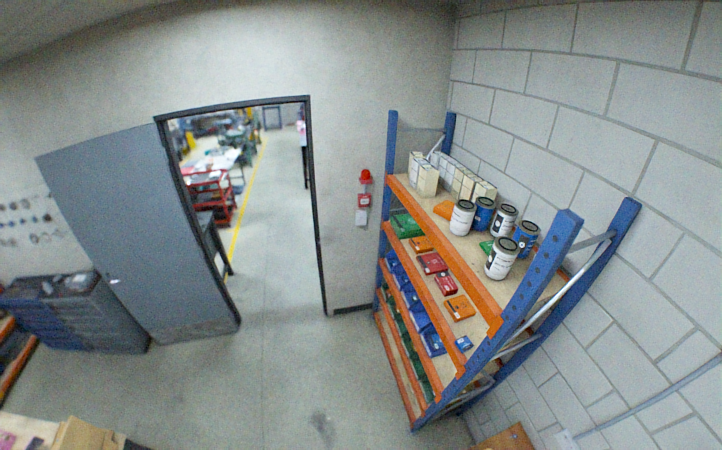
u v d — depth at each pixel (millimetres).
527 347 951
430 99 1491
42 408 1086
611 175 593
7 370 1114
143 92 1063
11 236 1128
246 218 3988
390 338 2108
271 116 9593
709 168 293
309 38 1156
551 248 472
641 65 412
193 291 1815
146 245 1464
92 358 1670
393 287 1700
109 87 976
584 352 694
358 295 2393
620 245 578
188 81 1114
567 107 716
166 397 1570
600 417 563
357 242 2011
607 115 567
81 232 1202
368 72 1326
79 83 893
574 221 409
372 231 1983
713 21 196
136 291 1601
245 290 2711
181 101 1160
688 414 280
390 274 1806
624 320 548
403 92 1433
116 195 1218
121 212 1281
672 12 275
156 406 1482
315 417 1617
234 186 4800
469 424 1481
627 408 471
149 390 1582
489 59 1056
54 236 1281
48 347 1589
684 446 258
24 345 1389
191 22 952
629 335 523
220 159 4195
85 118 1005
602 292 643
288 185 5026
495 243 762
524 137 961
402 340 1645
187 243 1589
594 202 670
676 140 368
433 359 1234
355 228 1928
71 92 897
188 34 981
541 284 506
